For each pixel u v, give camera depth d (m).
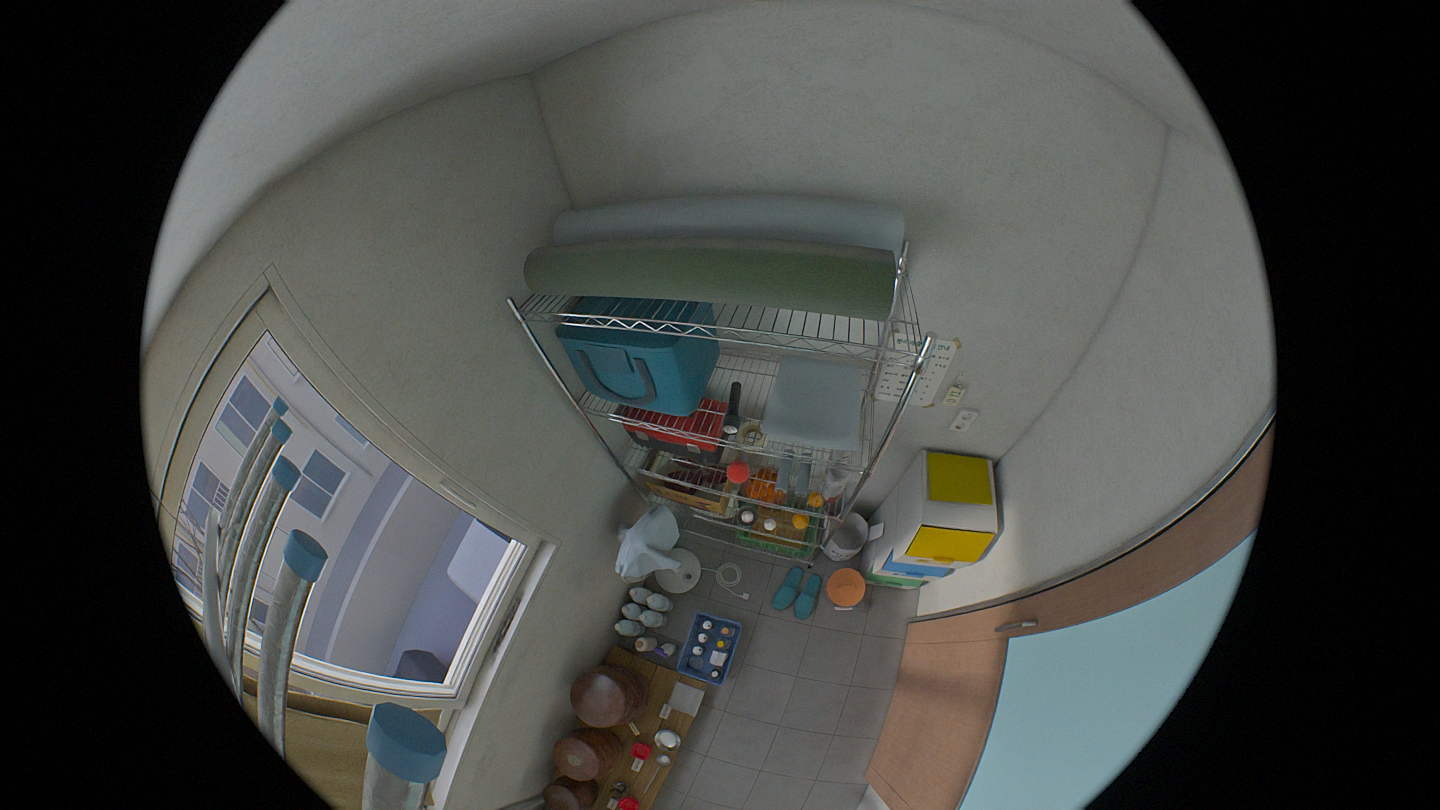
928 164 0.503
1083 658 0.237
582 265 0.601
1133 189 0.235
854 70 0.420
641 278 0.567
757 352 1.050
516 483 0.841
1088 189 0.327
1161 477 0.227
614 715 0.888
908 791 0.439
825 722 1.066
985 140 0.405
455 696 0.573
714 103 0.562
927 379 0.914
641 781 0.850
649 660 1.359
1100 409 0.493
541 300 0.808
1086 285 0.469
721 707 1.215
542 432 0.927
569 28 0.344
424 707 0.439
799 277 0.471
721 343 1.122
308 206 0.231
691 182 0.727
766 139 0.594
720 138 0.622
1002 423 0.908
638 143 0.679
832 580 1.426
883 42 0.352
